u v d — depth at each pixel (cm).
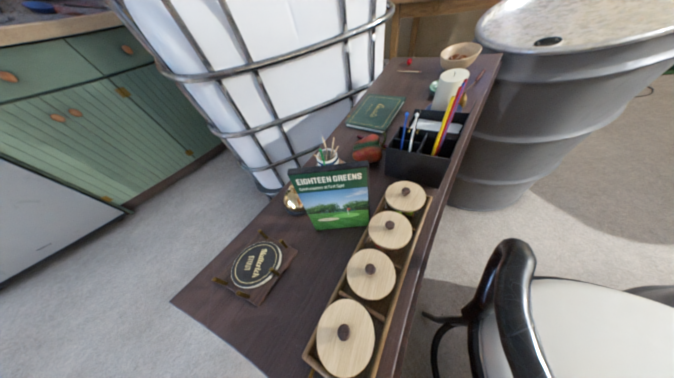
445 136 48.6
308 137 116.5
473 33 237.6
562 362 35.3
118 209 181.3
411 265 39.4
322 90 103.5
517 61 83.4
